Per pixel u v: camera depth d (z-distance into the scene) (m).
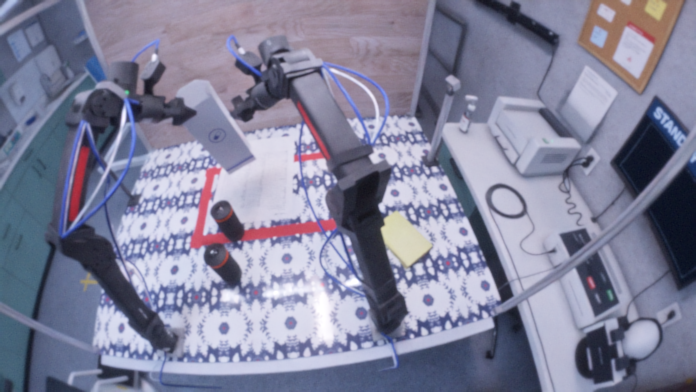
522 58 1.203
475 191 0.965
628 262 0.700
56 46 1.442
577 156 0.967
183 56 0.764
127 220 0.814
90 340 1.150
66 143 0.270
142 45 0.673
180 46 0.731
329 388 1.172
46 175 1.398
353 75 0.980
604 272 0.652
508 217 0.894
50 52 1.376
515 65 1.279
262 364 0.576
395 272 0.729
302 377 1.201
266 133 1.091
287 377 1.197
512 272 0.764
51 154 1.450
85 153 0.293
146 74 0.393
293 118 1.099
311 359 0.590
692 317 0.340
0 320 0.672
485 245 1.429
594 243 0.341
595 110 0.800
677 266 0.412
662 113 0.431
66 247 0.259
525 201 0.935
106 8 0.503
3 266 0.823
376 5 0.761
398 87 1.053
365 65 0.951
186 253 0.747
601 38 0.644
